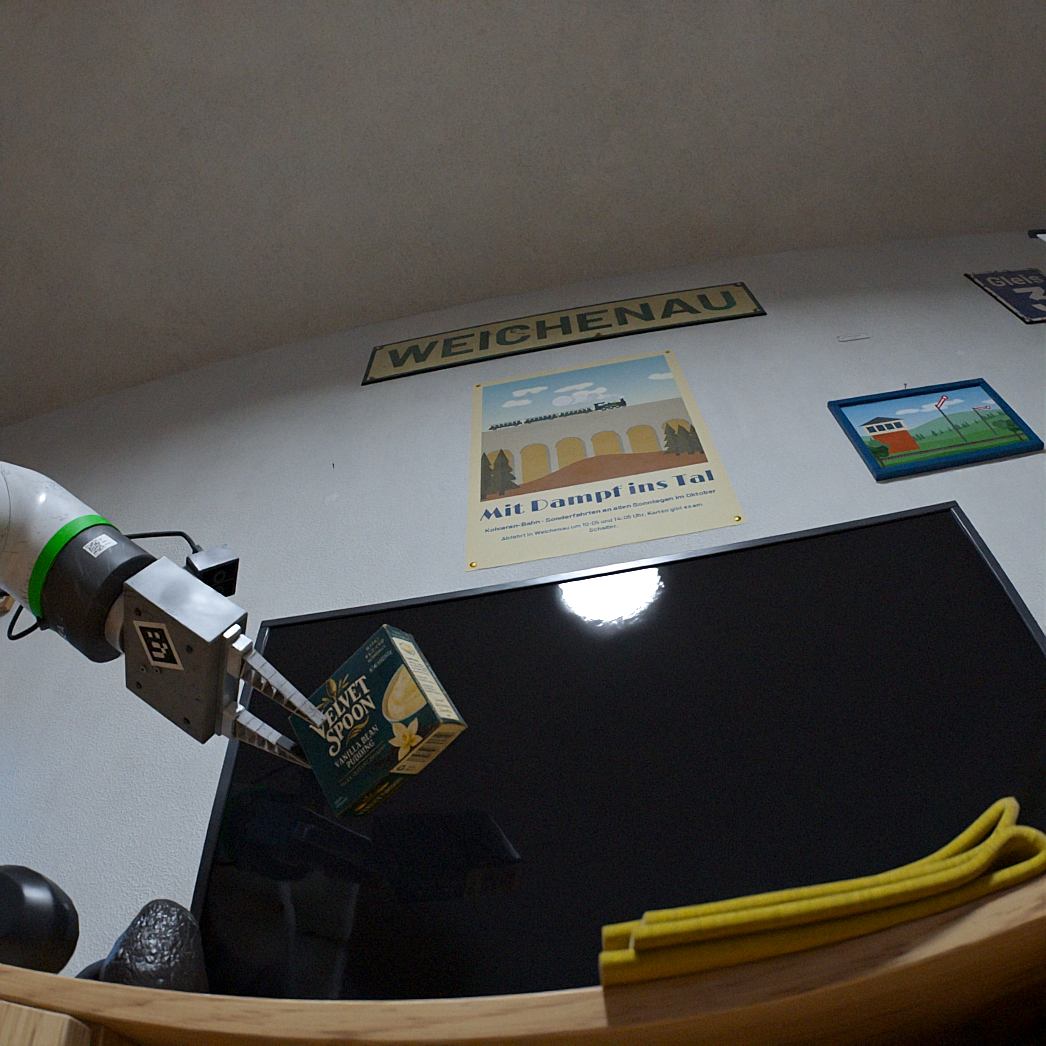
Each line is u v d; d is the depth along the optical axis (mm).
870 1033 272
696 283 1883
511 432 1468
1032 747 497
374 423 1607
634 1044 236
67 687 1124
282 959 488
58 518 553
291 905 526
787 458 1245
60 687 1126
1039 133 1717
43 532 541
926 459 1160
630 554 1137
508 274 2002
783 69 1674
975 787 488
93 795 933
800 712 585
